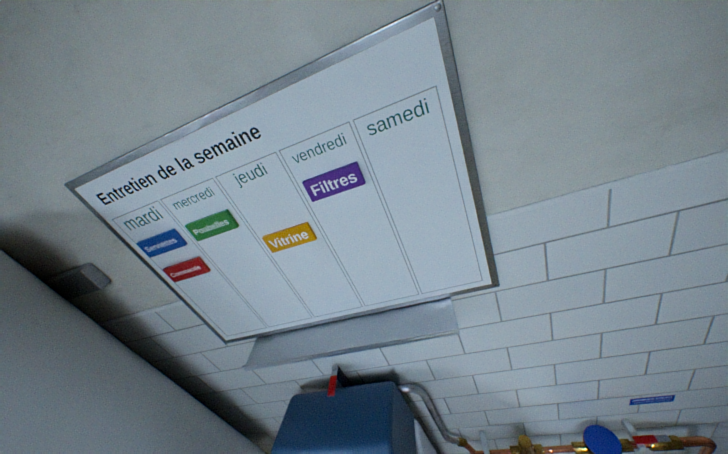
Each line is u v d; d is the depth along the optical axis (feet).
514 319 2.116
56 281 2.143
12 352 1.547
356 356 2.532
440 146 1.435
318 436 2.137
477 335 2.248
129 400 2.015
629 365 2.301
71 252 2.115
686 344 2.117
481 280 1.895
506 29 1.189
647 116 1.324
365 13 1.197
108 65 1.388
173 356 2.774
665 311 1.956
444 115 1.354
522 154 1.464
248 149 1.524
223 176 1.624
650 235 1.648
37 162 1.717
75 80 1.439
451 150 1.441
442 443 3.351
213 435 2.603
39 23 1.313
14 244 2.116
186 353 2.726
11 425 1.463
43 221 1.970
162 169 1.631
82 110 1.521
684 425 2.723
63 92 1.477
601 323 2.067
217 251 1.940
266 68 1.341
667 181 1.471
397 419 2.172
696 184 1.467
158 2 1.234
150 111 1.495
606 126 1.361
